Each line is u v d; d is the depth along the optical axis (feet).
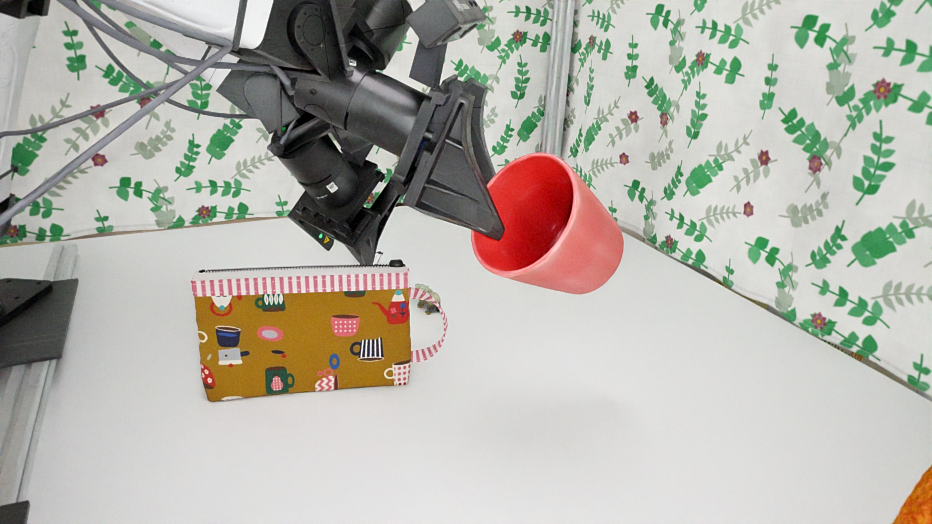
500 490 1.770
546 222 1.919
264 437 1.933
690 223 3.292
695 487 1.805
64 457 1.800
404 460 1.868
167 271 2.999
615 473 1.850
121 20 3.068
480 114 1.797
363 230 2.417
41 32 2.957
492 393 2.200
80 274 2.928
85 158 1.172
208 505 1.666
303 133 2.141
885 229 2.363
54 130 3.124
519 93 4.101
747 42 2.841
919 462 1.925
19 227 3.222
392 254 3.304
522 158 1.742
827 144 2.540
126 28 3.089
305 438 1.938
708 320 2.764
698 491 1.790
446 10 1.444
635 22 3.475
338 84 1.678
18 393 1.926
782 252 2.824
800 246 2.719
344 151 2.434
